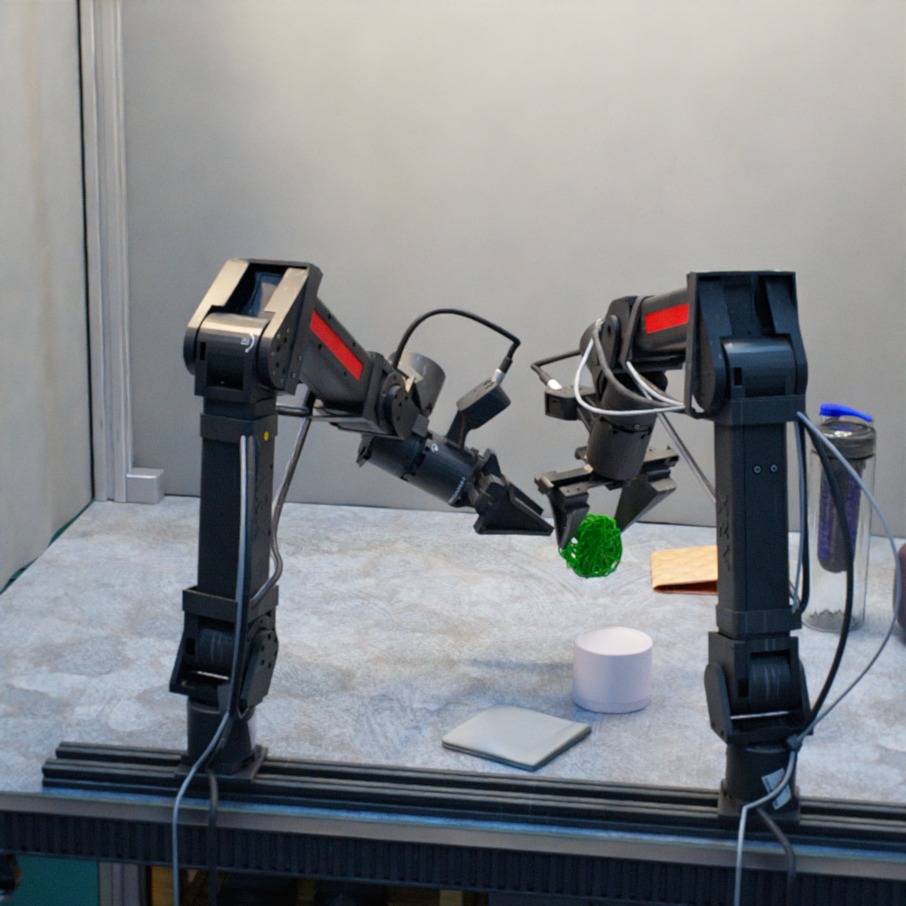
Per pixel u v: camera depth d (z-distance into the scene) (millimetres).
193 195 2765
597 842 1943
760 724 1953
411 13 2665
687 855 1922
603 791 1992
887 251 2666
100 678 2276
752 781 1927
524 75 2670
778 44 2616
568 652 2366
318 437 2826
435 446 2237
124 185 2756
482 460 2242
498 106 2684
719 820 1942
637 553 2680
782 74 2624
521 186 2707
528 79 2671
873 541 2737
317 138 2723
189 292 2800
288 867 1969
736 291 1940
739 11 2612
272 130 2727
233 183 2752
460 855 1942
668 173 2679
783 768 1926
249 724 2000
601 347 2152
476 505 2189
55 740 2126
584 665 2209
